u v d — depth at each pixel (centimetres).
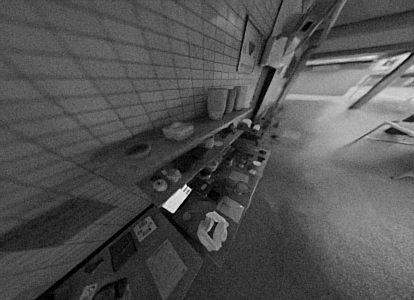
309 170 194.4
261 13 66.3
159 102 42.8
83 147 31.3
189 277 48.2
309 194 153.7
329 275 89.9
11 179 24.2
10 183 24.3
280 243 108.2
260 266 95.1
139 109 38.2
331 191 157.1
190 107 58.4
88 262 53.0
